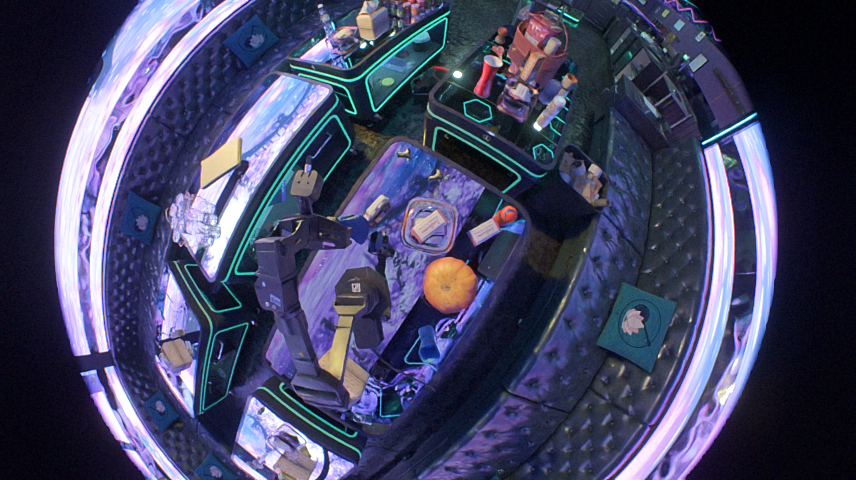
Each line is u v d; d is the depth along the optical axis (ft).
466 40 5.300
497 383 3.272
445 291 2.036
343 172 4.627
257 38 3.181
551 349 2.774
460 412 3.523
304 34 3.833
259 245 0.786
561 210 3.677
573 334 2.785
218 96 3.692
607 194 2.855
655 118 2.772
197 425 2.309
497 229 2.410
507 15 5.727
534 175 2.788
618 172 3.165
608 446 1.284
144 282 2.906
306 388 0.989
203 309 2.547
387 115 4.822
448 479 2.372
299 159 3.055
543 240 4.394
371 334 2.131
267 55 3.725
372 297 2.095
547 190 3.469
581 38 5.766
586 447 1.650
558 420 2.528
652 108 2.816
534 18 2.060
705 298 1.113
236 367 3.966
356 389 1.997
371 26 2.923
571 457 1.712
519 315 4.185
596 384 2.548
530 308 4.190
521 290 4.257
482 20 5.566
